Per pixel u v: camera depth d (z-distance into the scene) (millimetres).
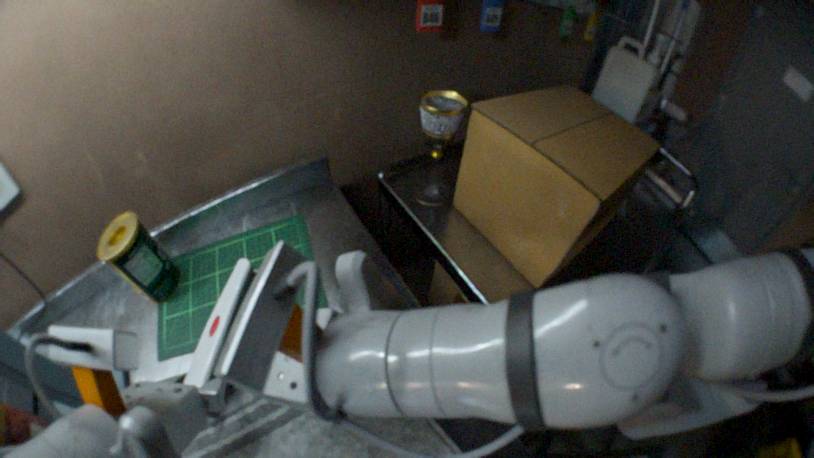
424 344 146
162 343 305
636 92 655
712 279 95
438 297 693
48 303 260
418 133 604
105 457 76
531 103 389
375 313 185
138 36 199
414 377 141
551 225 343
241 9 261
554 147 313
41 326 261
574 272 441
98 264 318
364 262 208
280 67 353
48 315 268
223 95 332
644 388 79
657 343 80
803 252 57
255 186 433
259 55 323
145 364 284
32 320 239
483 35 489
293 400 174
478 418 283
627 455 433
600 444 884
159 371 282
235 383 127
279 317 153
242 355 128
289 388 182
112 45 182
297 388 179
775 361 57
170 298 347
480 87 595
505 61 571
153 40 217
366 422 275
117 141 265
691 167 1449
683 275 123
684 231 1672
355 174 592
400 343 153
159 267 318
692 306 108
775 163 787
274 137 431
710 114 1143
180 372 288
